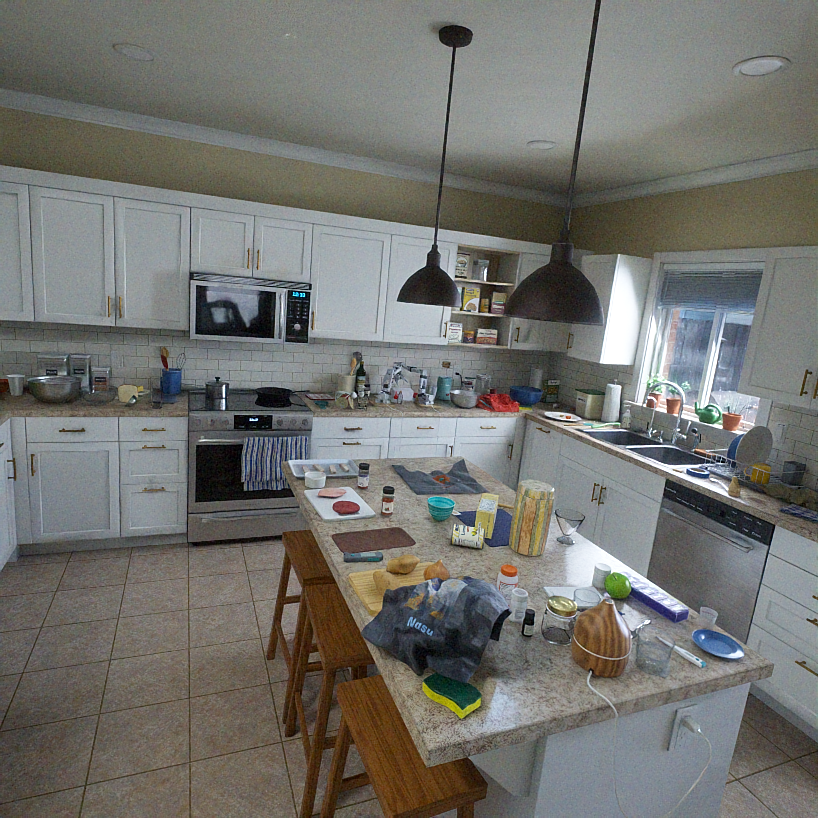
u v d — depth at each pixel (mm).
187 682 2357
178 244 3371
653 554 3055
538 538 1792
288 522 3670
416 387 4525
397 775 1281
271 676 2440
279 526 3653
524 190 4436
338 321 3846
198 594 3012
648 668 1293
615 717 1159
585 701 1165
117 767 1927
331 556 1688
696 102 2375
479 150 3458
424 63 2236
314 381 4197
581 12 1742
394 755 1339
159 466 3328
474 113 2780
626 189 4048
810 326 2596
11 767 1889
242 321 3536
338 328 3857
